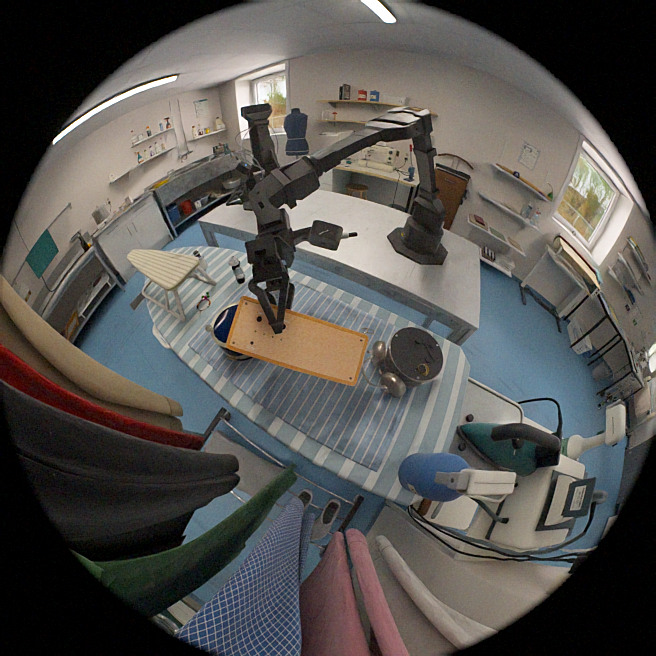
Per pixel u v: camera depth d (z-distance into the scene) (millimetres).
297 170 248
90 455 63
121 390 215
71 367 112
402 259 548
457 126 1105
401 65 717
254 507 259
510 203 1413
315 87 1279
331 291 510
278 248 266
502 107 587
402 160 1786
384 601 65
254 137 500
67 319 1181
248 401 359
